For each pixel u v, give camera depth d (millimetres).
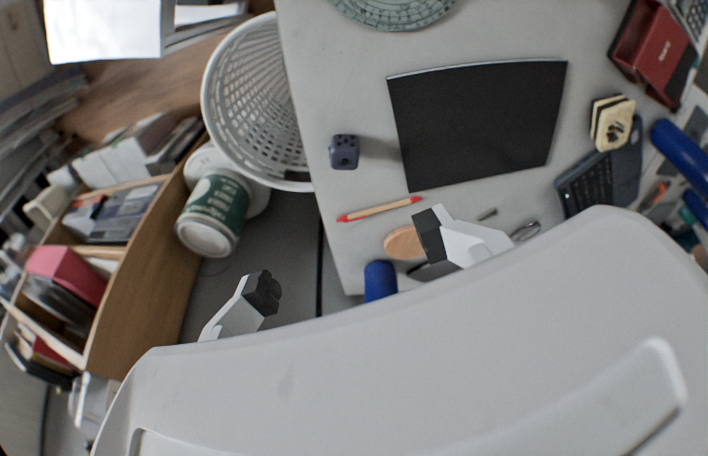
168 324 496
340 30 192
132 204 541
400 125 265
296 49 201
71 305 368
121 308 349
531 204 399
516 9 168
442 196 369
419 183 333
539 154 300
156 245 507
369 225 410
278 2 163
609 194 369
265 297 104
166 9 240
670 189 399
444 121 262
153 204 509
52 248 374
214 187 565
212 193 551
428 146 288
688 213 455
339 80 231
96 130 801
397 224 413
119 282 360
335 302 639
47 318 359
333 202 364
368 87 239
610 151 286
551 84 220
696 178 166
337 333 54
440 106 248
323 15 179
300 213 873
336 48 205
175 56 684
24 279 287
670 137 210
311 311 621
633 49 156
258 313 103
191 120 799
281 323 596
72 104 593
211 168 614
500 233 70
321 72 222
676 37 91
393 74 229
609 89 220
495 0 165
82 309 411
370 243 450
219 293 651
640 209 458
